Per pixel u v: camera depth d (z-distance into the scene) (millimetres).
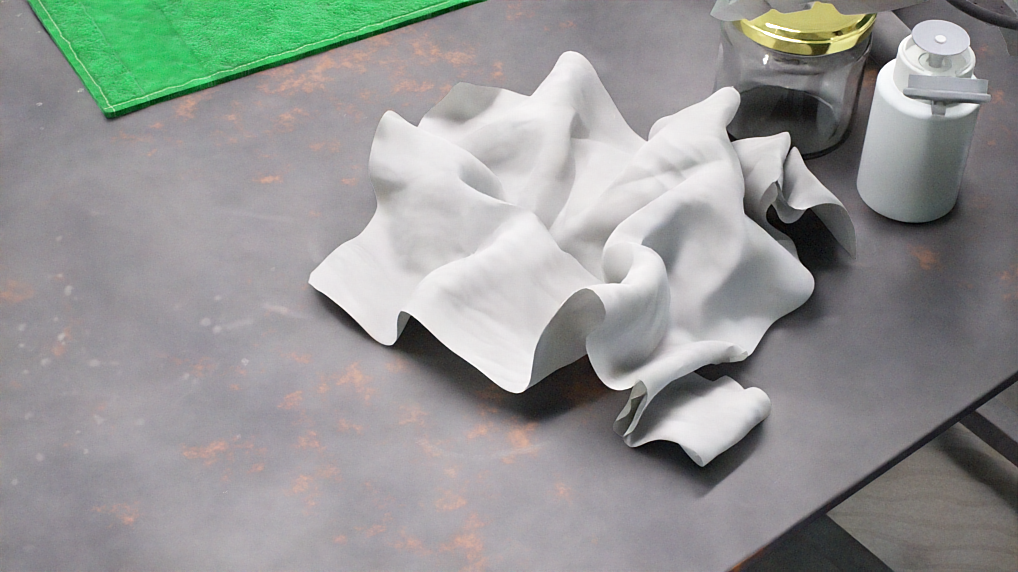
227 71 1223
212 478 1003
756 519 999
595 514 997
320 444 1021
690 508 1002
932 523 2053
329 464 1012
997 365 1081
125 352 1061
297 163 1173
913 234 1152
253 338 1072
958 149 1127
